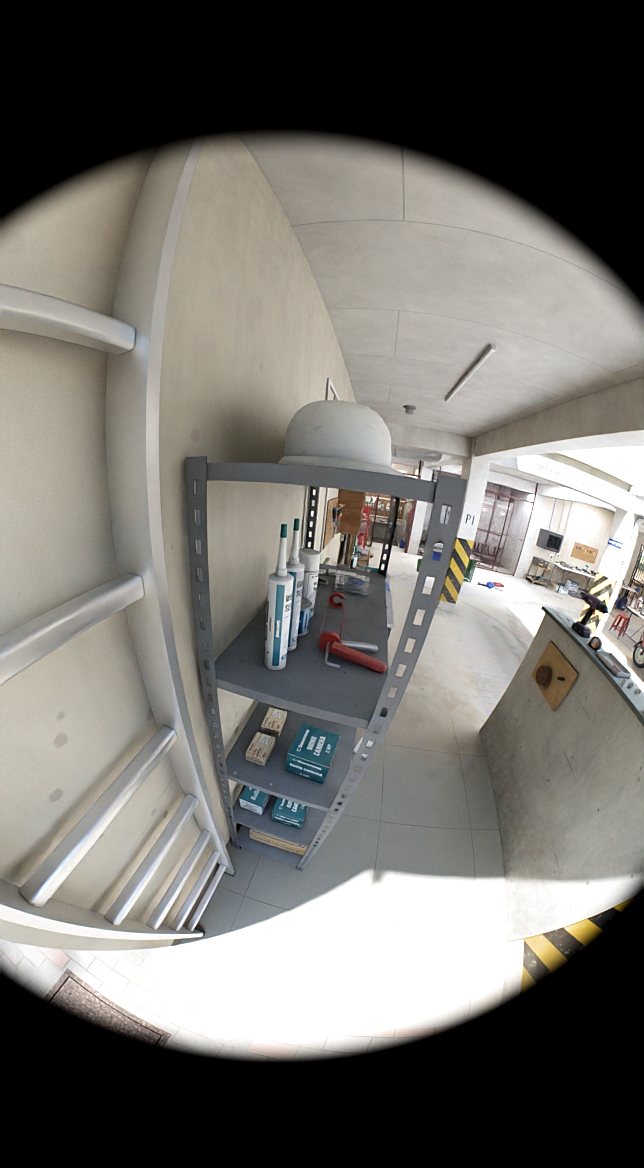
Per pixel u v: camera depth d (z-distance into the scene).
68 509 0.243
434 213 0.246
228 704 0.797
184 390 0.355
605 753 0.597
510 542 6.607
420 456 3.766
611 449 2.064
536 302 0.425
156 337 0.193
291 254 0.484
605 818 0.431
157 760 0.375
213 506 0.524
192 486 0.405
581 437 0.977
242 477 0.378
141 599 0.317
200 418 0.413
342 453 0.442
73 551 0.261
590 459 2.315
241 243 0.301
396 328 1.009
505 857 0.886
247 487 0.646
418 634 0.377
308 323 0.767
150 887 0.453
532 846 0.749
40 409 0.175
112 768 0.354
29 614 0.220
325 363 1.104
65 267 0.111
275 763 0.795
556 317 0.436
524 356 0.825
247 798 0.947
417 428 3.242
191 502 0.417
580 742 0.780
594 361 0.525
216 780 0.804
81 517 0.261
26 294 0.079
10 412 0.149
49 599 0.241
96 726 0.323
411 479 0.305
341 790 0.592
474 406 1.858
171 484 0.395
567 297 0.304
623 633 3.220
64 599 0.260
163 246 0.135
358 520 2.292
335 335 1.197
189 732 0.430
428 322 0.872
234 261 0.315
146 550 0.284
